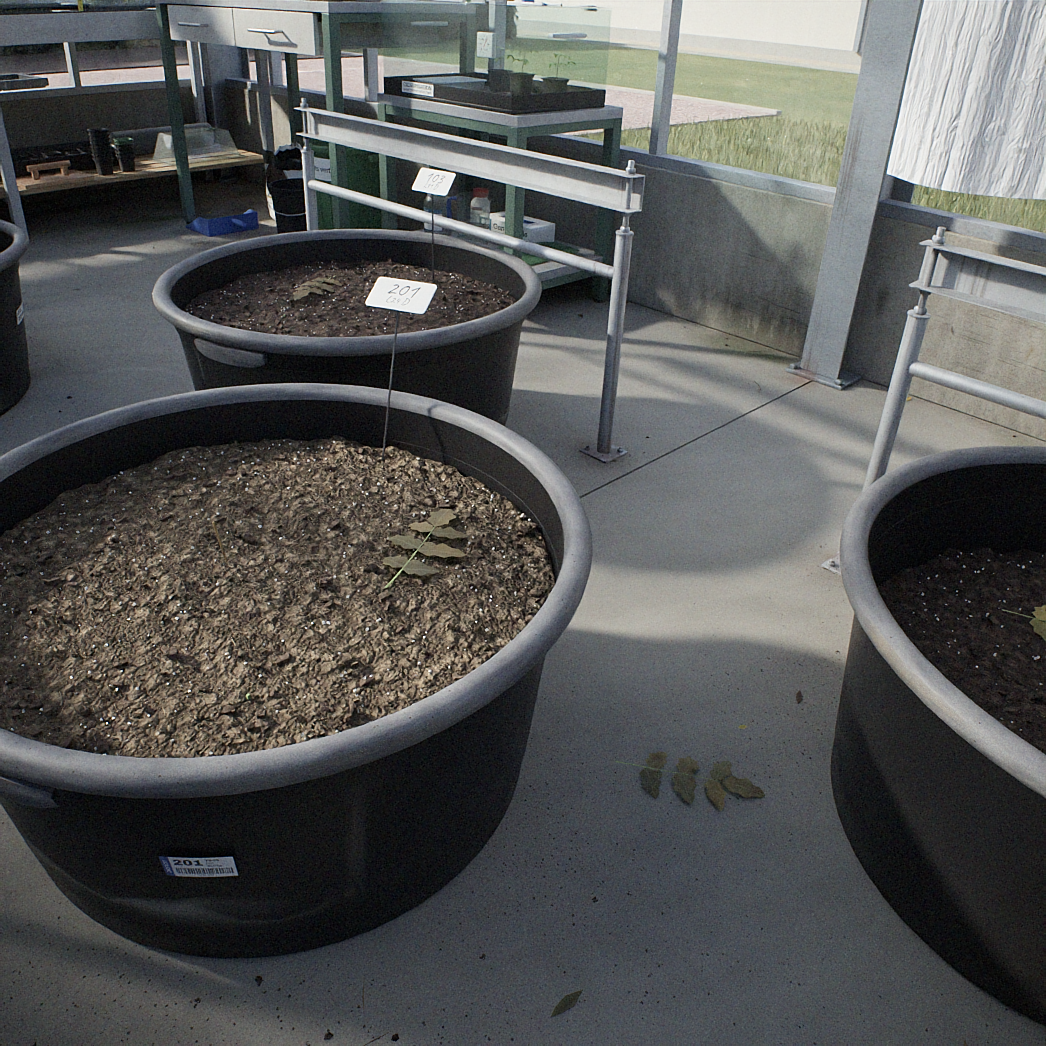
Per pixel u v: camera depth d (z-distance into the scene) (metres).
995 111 1.874
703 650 1.463
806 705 1.359
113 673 0.932
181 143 3.547
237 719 0.883
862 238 2.264
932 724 0.890
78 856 0.870
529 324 2.781
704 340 2.724
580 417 2.212
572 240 3.098
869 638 1.005
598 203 1.798
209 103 4.314
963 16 1.836
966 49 1.856
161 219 3.777
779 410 2.300
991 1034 0.921
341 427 1.408
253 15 2.871
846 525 1.102
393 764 0.838
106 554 1.117
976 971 0.955
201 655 0.961
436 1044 0.900
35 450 1.188
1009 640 1.172
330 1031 0.906
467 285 2.109
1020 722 1.029
